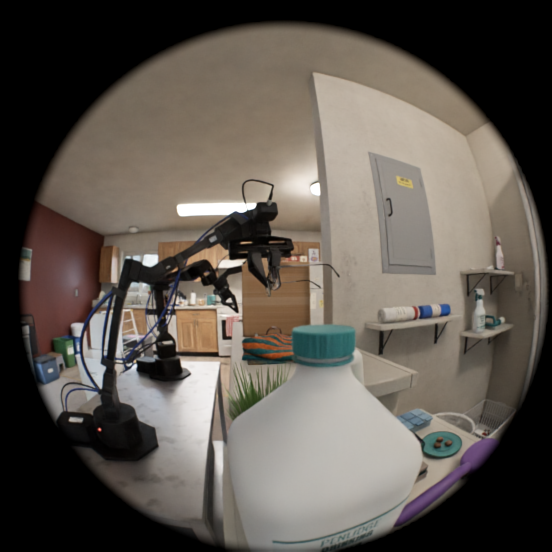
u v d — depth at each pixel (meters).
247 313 1.066
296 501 0.088
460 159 1.217
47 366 1.651
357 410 0.132
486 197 1.255
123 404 0.457
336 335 0.142
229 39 0.683
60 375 1.955
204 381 0.933
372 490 0.095
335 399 0.135
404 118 1.114
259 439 0.130
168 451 0.411
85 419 0.356
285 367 0.602
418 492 0.195
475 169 1.261
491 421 1.018
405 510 0.151
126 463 0.315
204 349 4.075
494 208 1.194
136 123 1.264
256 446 0.126
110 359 0.405
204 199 3.152
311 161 2.237
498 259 1.115
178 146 1.763
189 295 4.632
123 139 1.408
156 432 0.482
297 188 2.943
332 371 0.143
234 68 0.944
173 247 4.274
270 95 1.247
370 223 1.012
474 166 1.262
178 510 0.229
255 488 0.098
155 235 4.507
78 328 2.875
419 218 1.064
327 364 0.141
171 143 1.689
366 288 0.997
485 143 1.081
